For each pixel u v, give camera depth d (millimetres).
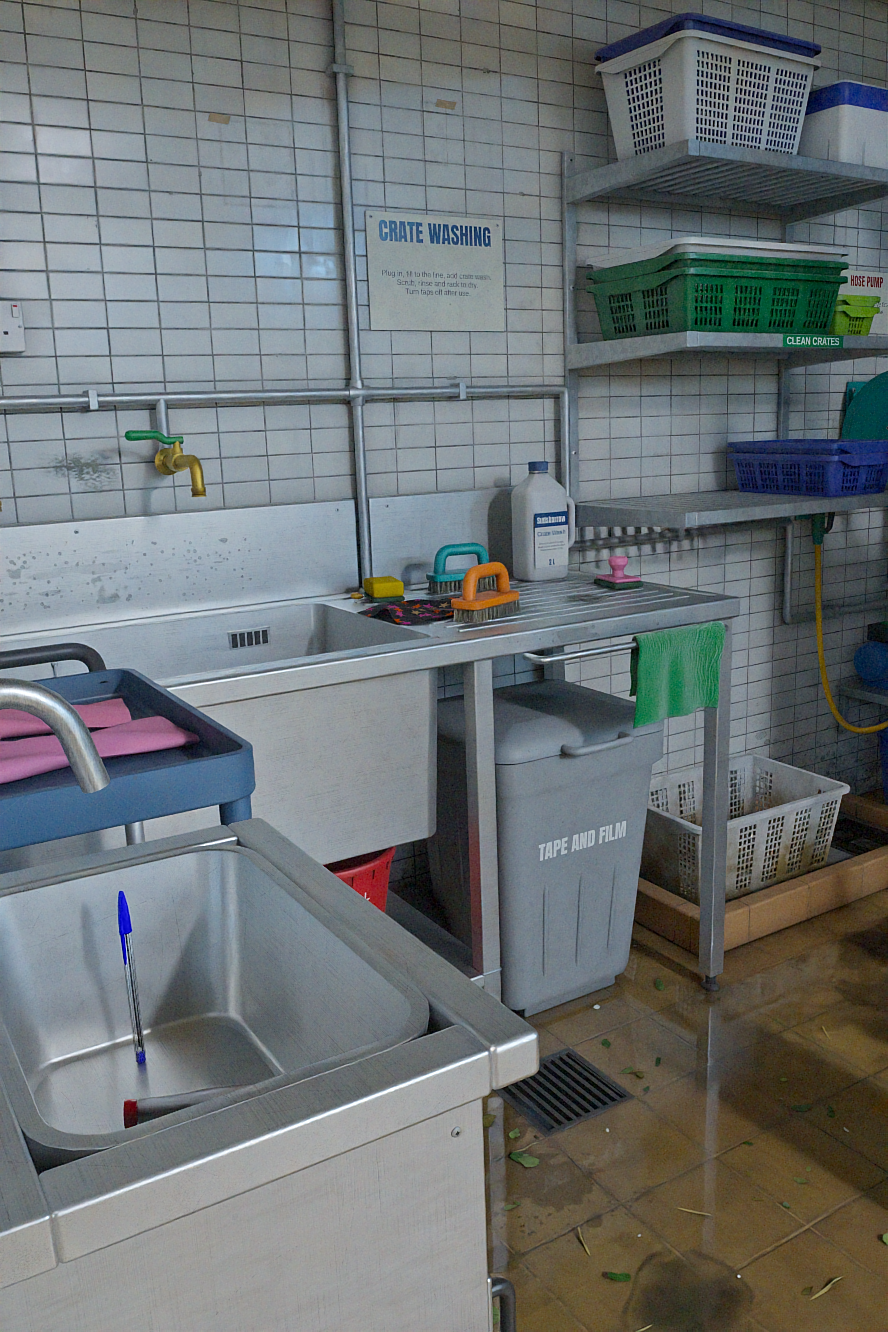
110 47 1922
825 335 2410
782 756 3210
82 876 875
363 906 803
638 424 2707
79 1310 530
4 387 1933
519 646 1865
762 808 2987
